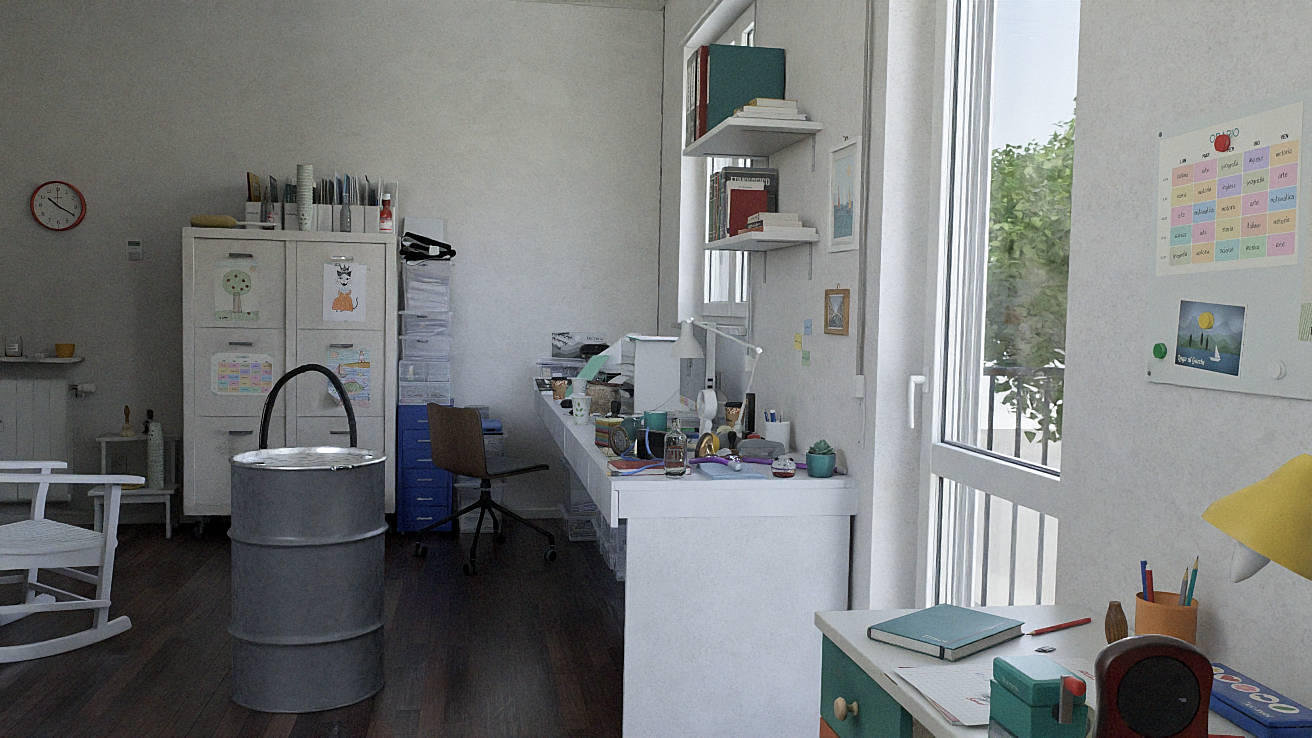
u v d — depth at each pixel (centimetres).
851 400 308.6
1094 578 188.5
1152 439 173.0
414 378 588.9
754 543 297.8
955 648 157.6
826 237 331.7
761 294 404.5
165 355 589.2
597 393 450.6
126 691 339.1
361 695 335.4
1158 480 171.3
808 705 303.5
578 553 542.1
